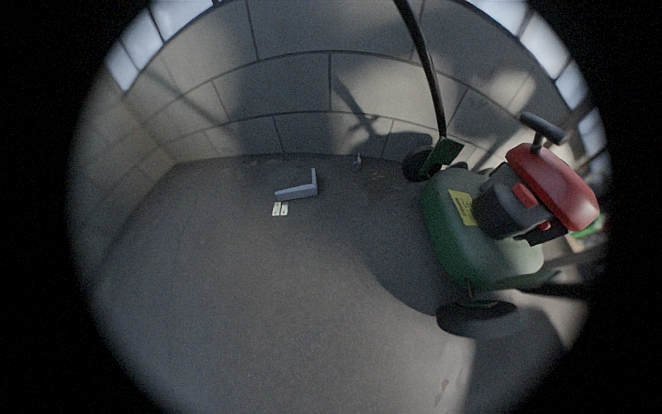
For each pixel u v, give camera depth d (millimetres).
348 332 184
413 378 108
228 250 269
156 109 225
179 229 279
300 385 107
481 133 315
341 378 122
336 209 369
